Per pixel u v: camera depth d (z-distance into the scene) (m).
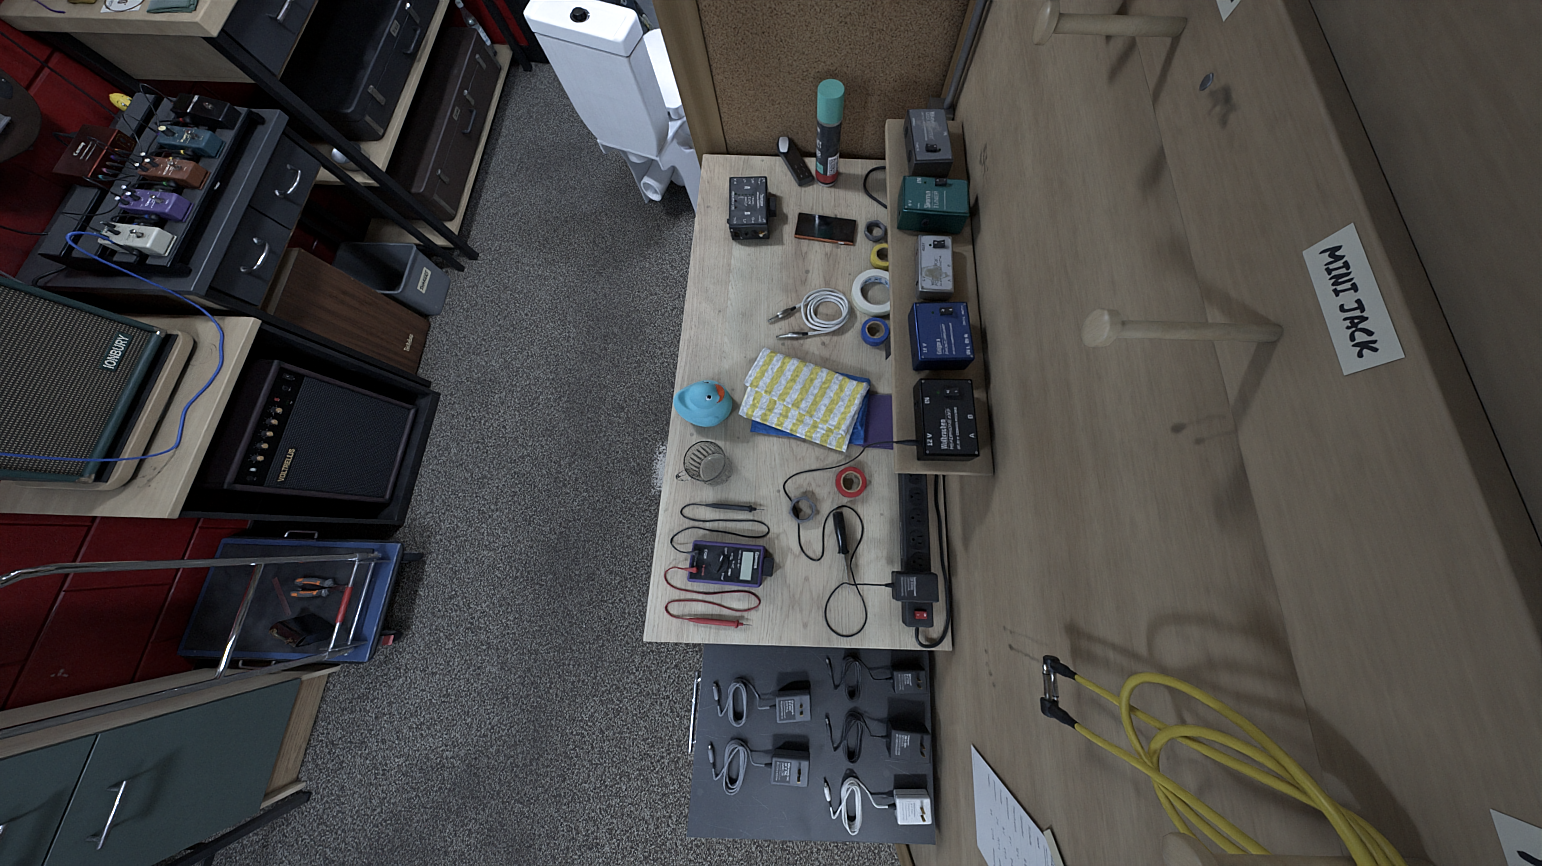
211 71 1.160
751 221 0.850
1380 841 0.151
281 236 1.225
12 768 0.838
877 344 0.819
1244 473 0.239
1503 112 0.151
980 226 0.635
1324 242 0.189
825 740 0.749
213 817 1.126
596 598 1.503
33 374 0.882
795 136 0.945
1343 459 0.180
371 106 1.478
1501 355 0.150
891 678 0.758
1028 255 0.489
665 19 0.734
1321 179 0.191
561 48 1.251
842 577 0.710
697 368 0.812
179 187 1.070
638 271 1.872
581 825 1.322
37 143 1.068
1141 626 0.308
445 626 1.475
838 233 0.888
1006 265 0.545
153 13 1.008
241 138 1.163
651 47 1.615
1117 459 0.338
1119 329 0.200
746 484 0.751
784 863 1.298
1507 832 0.134
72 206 1.017
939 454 0.524
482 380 1.726
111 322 0.978
